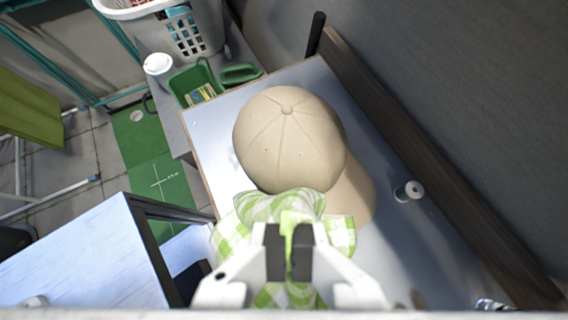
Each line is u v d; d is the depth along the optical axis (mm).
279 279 85
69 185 1209
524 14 183
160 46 730
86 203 1167
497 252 273
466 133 277
